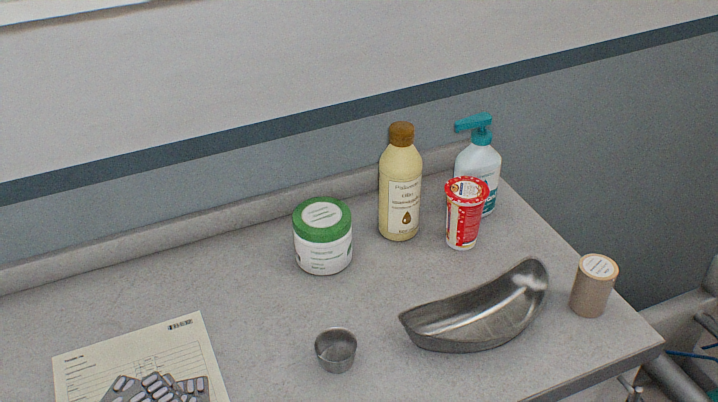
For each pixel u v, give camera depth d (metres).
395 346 0.932
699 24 1.334
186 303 0.999
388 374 0.896
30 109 0.882
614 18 1.227
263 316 0.978
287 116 1.057
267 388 0.880
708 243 1.907
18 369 0.908
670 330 1.736
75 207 0.996
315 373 0.898
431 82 1.137
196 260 1.071
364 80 1.077
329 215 1.017
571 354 0.919
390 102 1.126
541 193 1.446
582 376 0.891
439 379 0.889
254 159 1.079
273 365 0.909
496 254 1.075
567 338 0.940
